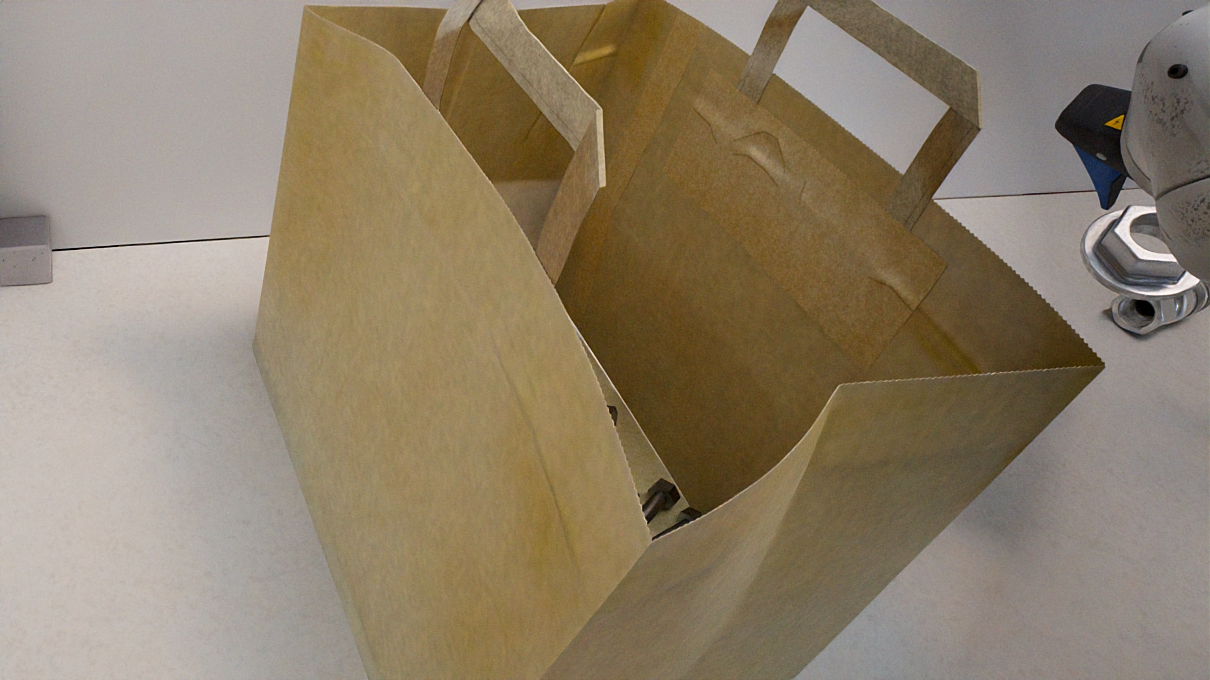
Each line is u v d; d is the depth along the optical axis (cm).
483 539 36.3
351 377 49.6
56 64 59.4
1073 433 58.9
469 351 37.9
